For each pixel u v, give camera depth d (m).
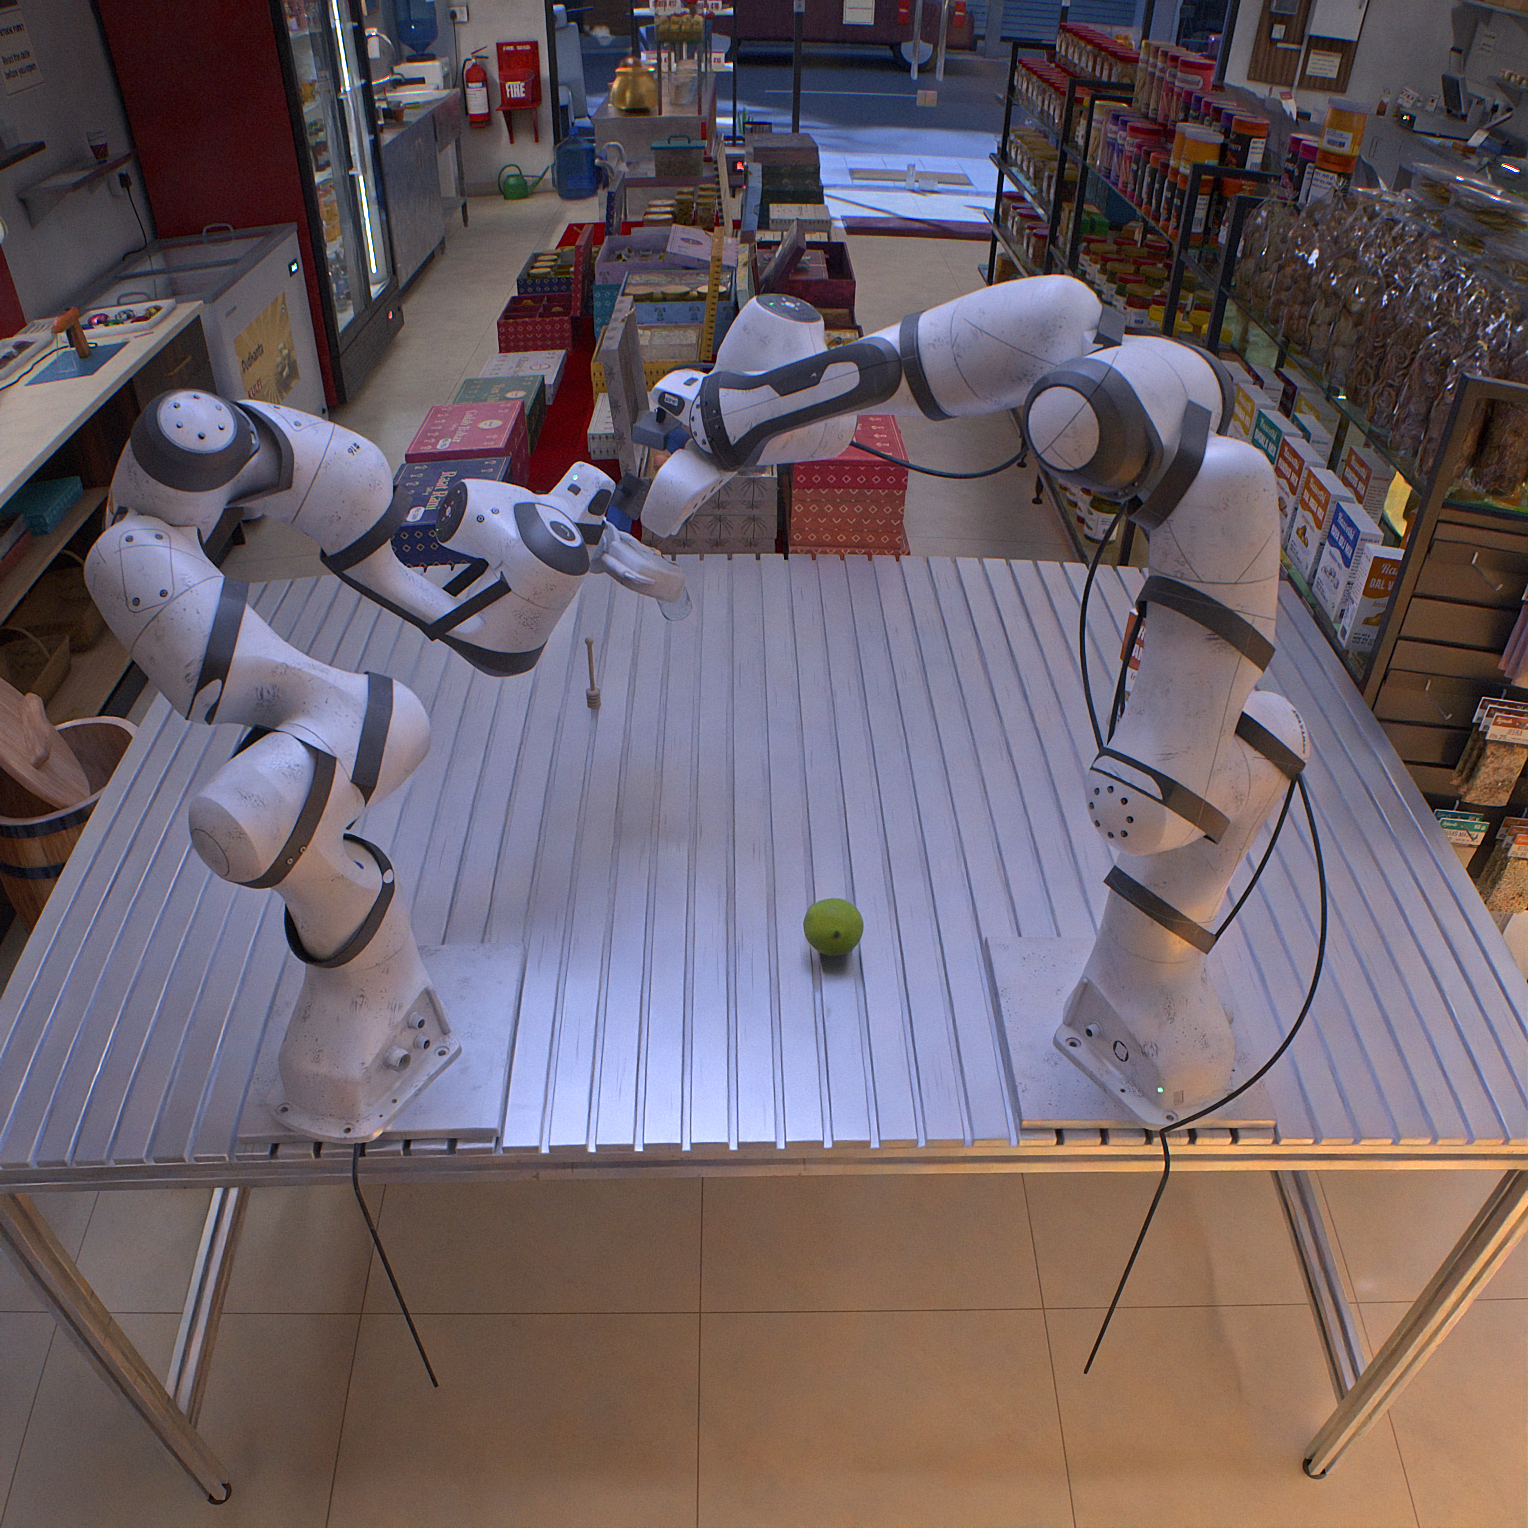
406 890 1.523
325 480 1.086
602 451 2.412
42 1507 1.990
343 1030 1.239
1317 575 2.135
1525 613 1.782
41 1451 2.050
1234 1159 1.378
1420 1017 1.454
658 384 1.234
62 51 3.251
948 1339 2.241
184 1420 1.854
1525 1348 2.253
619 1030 1.391
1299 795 1.697
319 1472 2.057
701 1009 1.412
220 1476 1.992
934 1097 1.347
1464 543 1.724
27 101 3.113
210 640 0.990
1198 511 0.922
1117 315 0.928
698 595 1.986
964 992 1.439
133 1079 1.345
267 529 4.081
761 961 1.459
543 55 6.749
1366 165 2.431
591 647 1.686
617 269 2.960
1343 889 1.580
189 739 1.727
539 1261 2.311
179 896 1.519
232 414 0.971
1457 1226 2.413
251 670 1.016
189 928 1.489
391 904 1.194
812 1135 1.313
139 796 1.647
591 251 3.166
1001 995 1.416
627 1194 2.402
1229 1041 1.298
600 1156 1.314
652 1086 1.346
